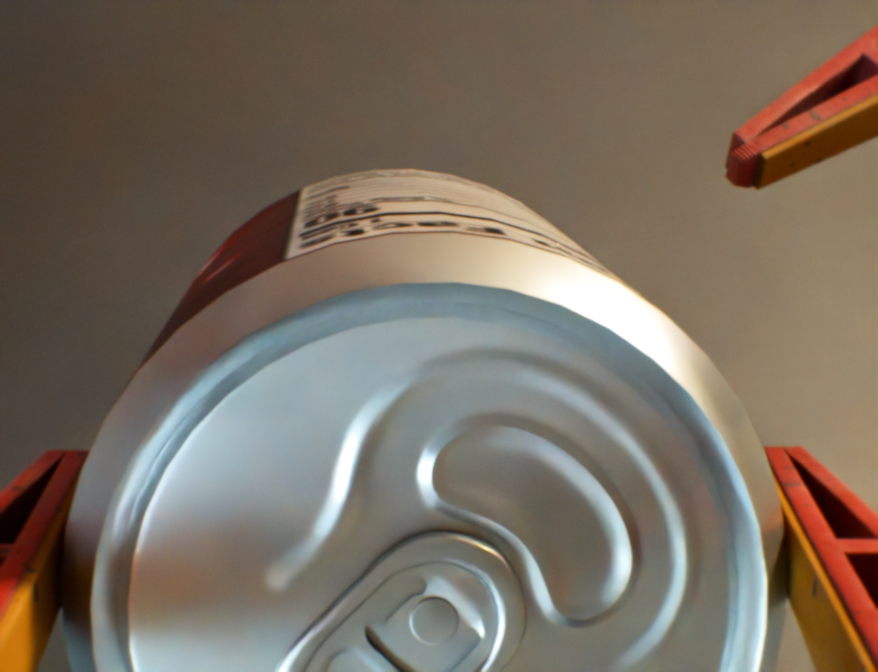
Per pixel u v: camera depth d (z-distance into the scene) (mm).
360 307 137
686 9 534
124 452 137
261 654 140
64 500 152
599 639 142
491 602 139
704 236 457
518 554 139
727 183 474
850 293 448
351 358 136
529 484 139
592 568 140
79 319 403
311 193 202
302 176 451
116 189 438
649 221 458
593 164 472
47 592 141
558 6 526
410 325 136
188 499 137
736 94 505
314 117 470
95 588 138
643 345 137
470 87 490
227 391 136
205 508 137
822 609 135
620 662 142
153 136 455
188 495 137
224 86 474
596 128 484
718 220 462
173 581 138
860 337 437
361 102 478
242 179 447
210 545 138
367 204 170
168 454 137
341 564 139
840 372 426
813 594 138
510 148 472
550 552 140
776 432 408
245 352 136
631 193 465
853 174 485
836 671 130
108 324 403
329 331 136
